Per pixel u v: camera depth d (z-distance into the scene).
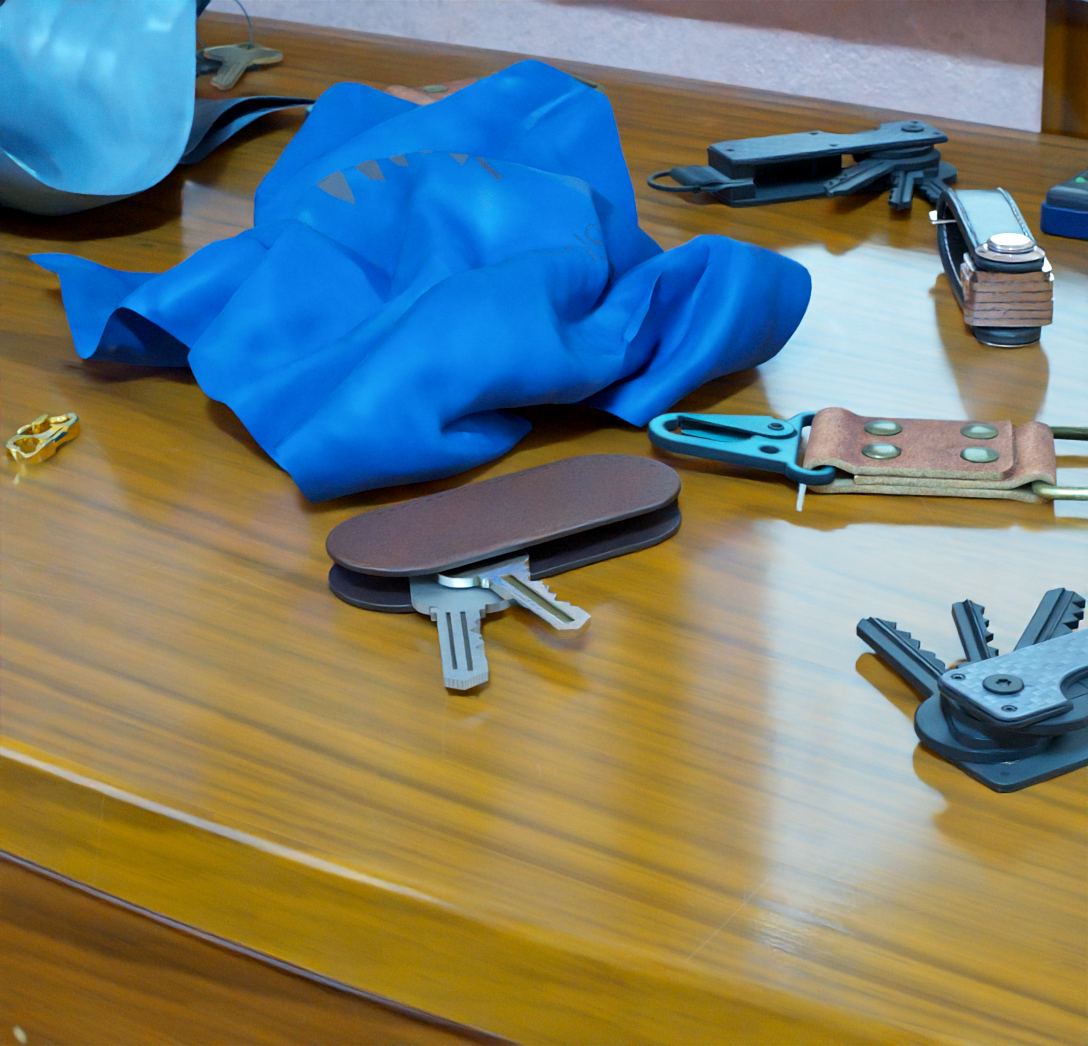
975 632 0.507
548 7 1.003
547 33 1.008
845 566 0.553
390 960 0.448
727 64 0.964
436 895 0.438
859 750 0.480
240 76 0.954
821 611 0.534
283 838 0.456
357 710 0.499
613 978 0.422
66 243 0.778
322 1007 0.472
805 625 0.528
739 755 0.479
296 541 0.572
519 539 0.544
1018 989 0.406
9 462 0.619
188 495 0.597
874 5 0.918
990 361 0.666
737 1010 0.411
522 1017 0.436
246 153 0.864
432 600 0.531
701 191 0.787
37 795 0.488
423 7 1.039
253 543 0.572
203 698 0.505
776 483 0.596
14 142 0.818
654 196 0.806
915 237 0.762
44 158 0.816
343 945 0.453
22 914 0.516
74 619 0.539
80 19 0.795
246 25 1.041
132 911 0.494
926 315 0.699
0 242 0.781
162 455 0.620
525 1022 0.436
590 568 0.556
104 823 0.479
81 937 0.507
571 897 0.436
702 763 0.477
